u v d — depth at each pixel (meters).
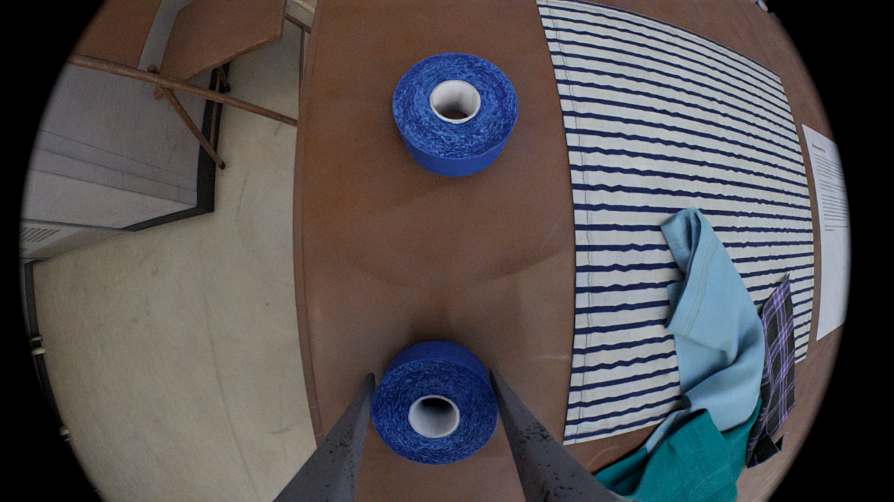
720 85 0.188
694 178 0.189
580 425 0.189
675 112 0.191
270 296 0.937
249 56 0.968
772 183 0.183
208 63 0.460
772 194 0.183
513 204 0.196
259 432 0.930
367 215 0.200
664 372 0.186
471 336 0.195
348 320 0.199
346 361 0.198
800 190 0.180
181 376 0.951
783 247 0.181
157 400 0.957
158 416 0.956
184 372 0.950
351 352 0.198
